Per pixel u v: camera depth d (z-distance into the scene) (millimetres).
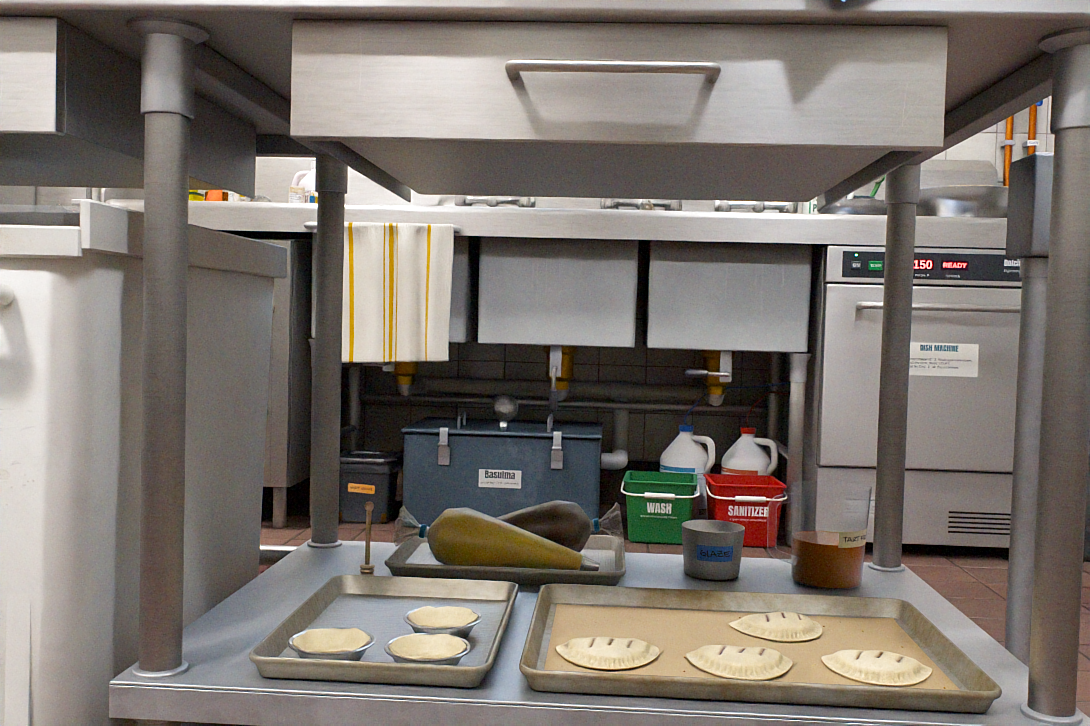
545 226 2721
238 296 1382
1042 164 1186
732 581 1435
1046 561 946
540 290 2801
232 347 1371
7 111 967
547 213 2720
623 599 1286
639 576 1449
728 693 969
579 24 931
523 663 992
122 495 1072
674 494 2748
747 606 1276
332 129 948
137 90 1130
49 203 3435
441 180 1322
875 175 1131
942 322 2669
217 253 1274
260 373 1491
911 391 2680
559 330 2803
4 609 988
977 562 2676
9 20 963
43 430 974
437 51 940
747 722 946
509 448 2886
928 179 3200
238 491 1427
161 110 969
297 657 1057
